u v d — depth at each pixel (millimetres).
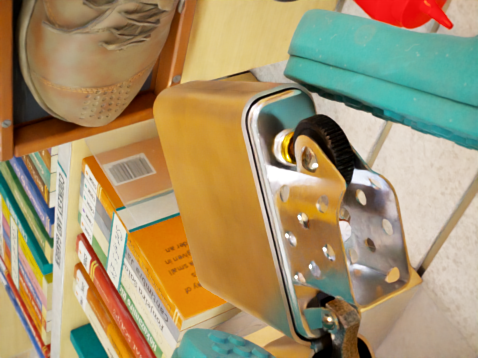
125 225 702
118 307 787
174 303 659
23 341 1496
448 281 669
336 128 100
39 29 470
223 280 134
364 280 108
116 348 832
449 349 693
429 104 92
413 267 704
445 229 671
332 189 98
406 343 745
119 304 788
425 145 645
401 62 97
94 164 742
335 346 116
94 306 855
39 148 558
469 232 631
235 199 118
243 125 108
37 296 1080
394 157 683
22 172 952
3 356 1495
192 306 661
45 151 842
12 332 1448
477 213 617
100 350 972
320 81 108
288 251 111
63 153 743
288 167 111
